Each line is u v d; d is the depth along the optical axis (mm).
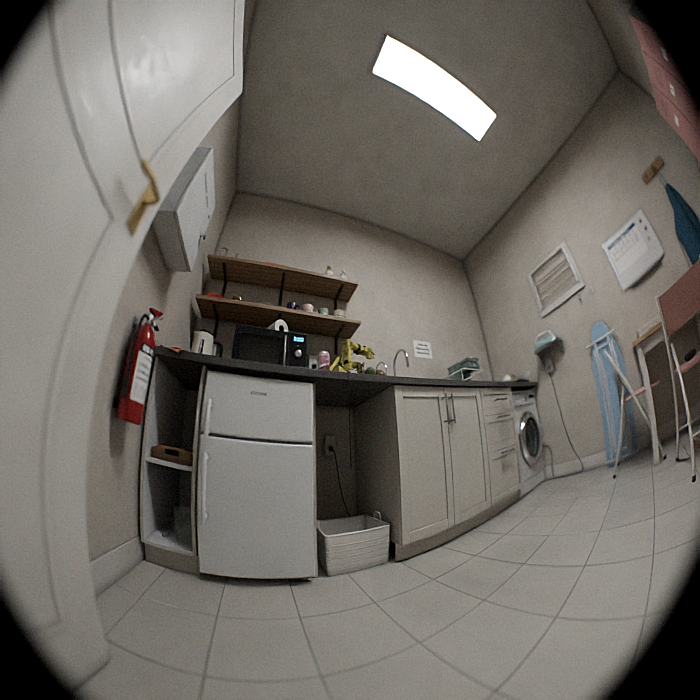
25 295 116
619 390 930
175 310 1164
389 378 1271
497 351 2490
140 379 639
